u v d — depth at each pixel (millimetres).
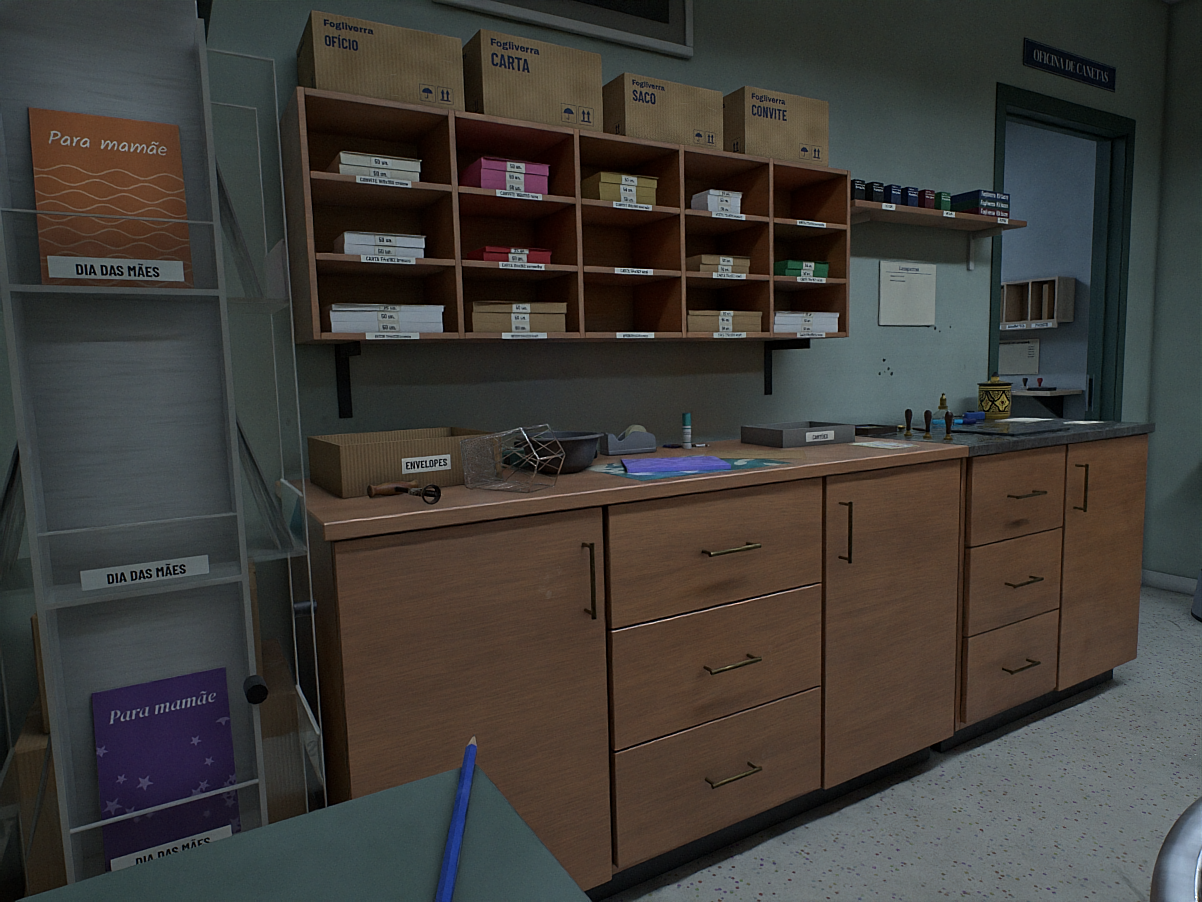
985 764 2122
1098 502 2383
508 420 1971
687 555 1575
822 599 1806
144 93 648
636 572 1513
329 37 1470
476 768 484
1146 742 2218
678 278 1930
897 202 2480
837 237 2233
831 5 2417
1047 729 2311
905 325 2711
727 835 1789
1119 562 2480
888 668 1932
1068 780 2031
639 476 1602
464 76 1711
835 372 2560
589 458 1675
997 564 2135
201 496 695
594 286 2056
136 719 675
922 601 1979
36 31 608
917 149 2675
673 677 1582
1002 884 1638
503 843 407
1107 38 3217
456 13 1817
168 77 656
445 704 1331
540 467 1658
